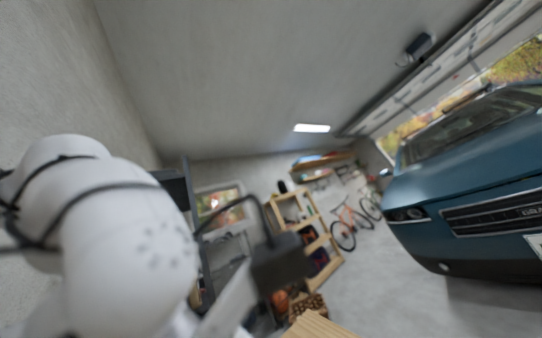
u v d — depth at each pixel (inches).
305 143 152.70
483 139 40.74
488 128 46.23
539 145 23.28
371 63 80.22
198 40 42.40
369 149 205.81
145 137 58.26
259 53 52.98
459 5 62.59
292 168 126.62
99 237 2.82
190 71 49.40
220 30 42.27
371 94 112.86
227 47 47.19
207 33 41.71
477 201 27.67
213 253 75.33
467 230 28.87
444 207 32.73
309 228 91.52
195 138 80.93
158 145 74.34
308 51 59.57
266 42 50.36
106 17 30.75
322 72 73.11
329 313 51.83
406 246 42.53
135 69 42.35
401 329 34.70
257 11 41.35
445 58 93.08
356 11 51.08
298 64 63.60
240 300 3.24
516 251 22.77
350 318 45.65
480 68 107.38
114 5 29.69
